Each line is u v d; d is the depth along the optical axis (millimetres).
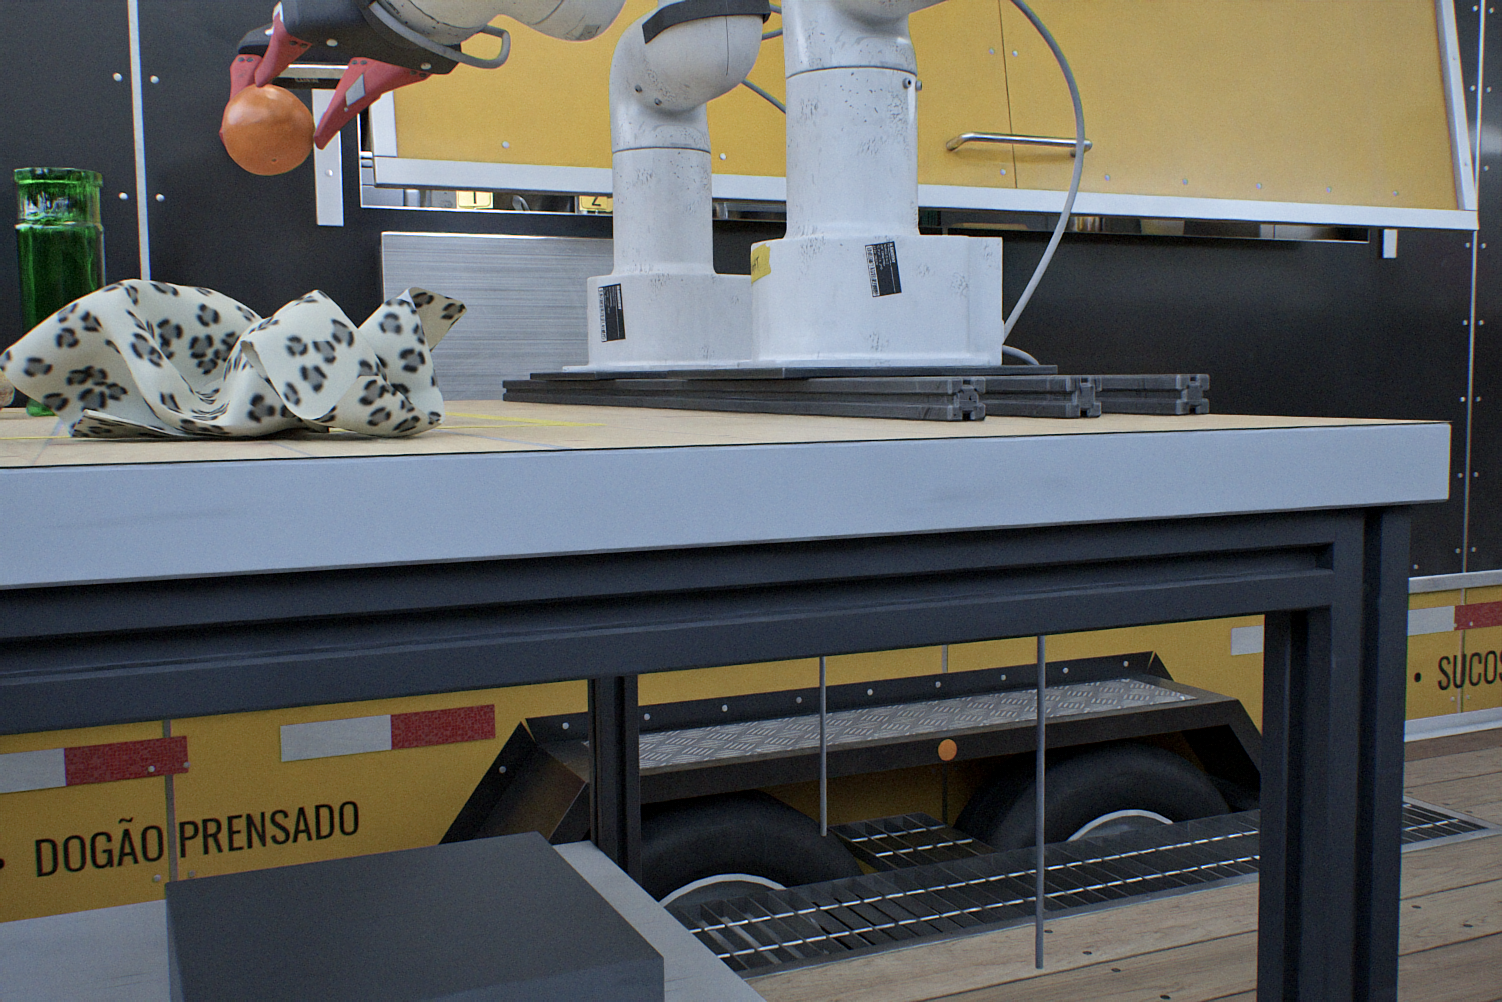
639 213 1174
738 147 2062
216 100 1961
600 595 488
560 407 1112
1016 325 2504
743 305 1188
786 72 900
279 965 940
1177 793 2457
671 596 508
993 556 548
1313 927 638
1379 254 2828
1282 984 659
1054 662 2586
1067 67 1010
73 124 1894
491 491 460
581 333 2167
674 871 2093
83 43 1891
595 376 1106
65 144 1892
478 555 460
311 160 2016
